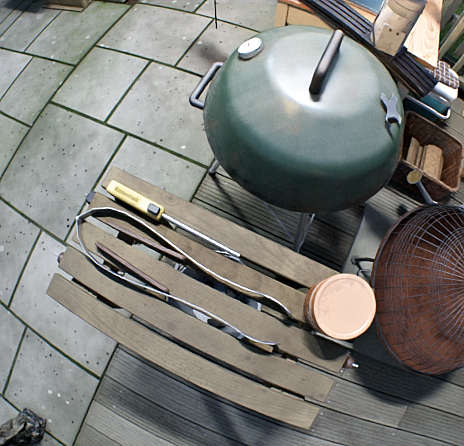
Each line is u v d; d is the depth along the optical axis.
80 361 1.236
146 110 1.542
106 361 1.241
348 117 0.565
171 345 0.523
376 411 1.190
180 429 1.173
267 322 0.535
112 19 1.739
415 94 0.742
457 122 1.566
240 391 0.504
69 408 1.172
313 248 1.378
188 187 1.439
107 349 1.255
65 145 1.496
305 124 0.572
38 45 1.708
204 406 1.203
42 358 1.228
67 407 1.173
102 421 1.166
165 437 1.160
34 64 1.660
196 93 0.802
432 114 1.455
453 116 1.575
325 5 0.785
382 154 0.605
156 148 1.488
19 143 1.505
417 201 1.438
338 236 1.390
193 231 0.558
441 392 1.195
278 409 0.495
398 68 0.730
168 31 1.690
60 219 1.398
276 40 0.616
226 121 0.639
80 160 1.473
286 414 0.492
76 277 0.549
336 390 1.222
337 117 0.564
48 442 1.115
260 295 0.546
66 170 1.460
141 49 1.654
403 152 1.502
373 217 1.376
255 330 0.531
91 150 1.487
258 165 0.633
